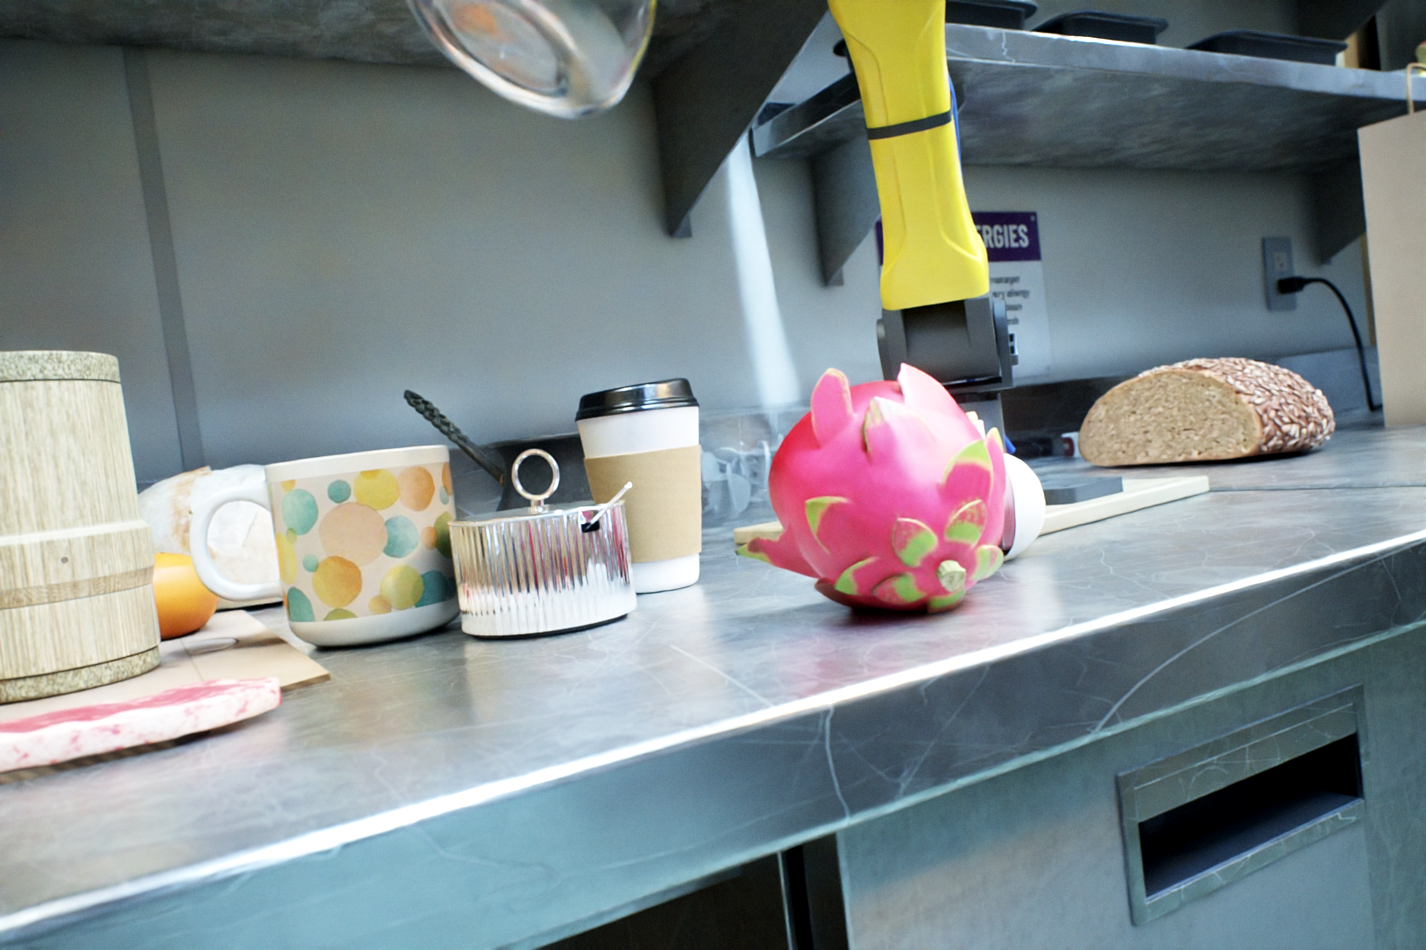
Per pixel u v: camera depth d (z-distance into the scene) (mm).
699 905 390
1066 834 361
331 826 230
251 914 219
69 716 324
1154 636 355
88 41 868
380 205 997
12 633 420
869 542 374
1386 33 1729
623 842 260
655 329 1135
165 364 907
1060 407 1370
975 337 656
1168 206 1542
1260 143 1427
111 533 443
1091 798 368
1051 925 357
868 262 1275
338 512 464
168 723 320
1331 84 1209
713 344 1169
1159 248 1531
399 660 431
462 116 1037
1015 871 350
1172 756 386
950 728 311
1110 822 372
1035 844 354
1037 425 1350
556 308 1081
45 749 307
